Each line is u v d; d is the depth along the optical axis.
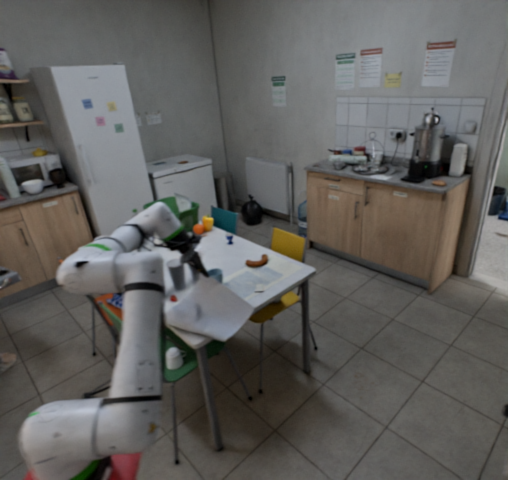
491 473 1.691
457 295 2.919
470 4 2.480
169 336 1.984
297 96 3.769
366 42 3.053
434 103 2.830
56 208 3.176
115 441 0.834
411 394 2.088
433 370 2.238
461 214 2.937
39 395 2.248
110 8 3.547
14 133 3.282
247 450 1.841
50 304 3.156
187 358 1.823
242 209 4.494
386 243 3.065
